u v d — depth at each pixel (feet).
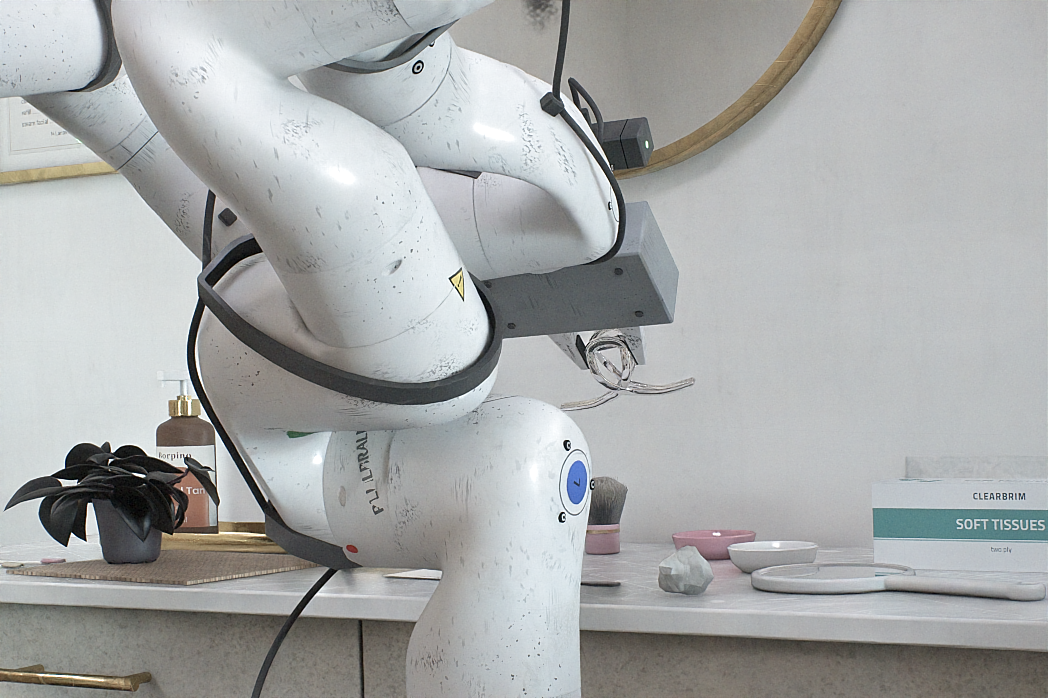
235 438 3.647
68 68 4.837
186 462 6.292
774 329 6.432
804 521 6.390
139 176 5.281
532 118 4.008
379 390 3.418
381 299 3.323
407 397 3.428
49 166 8.009
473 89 3.947
